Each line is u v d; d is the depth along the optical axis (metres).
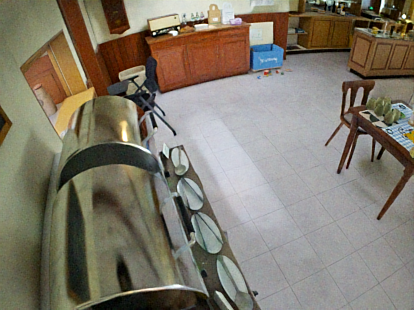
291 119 2.978
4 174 0.533
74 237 0.445
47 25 0.995
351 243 1.949
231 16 3.117
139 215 0.526
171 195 0.643
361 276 1.780
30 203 0.652
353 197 2.232
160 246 0.507
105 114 0.743
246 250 1.923
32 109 0.770
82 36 2.096
